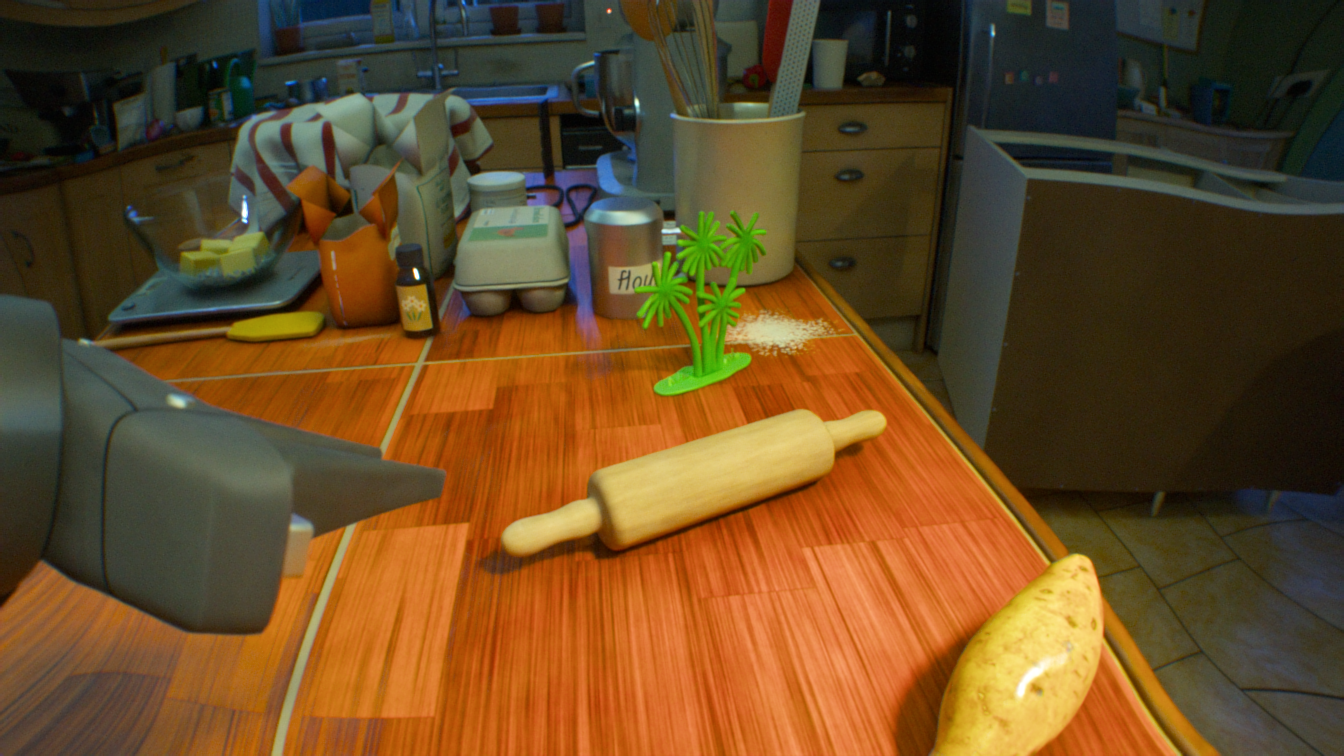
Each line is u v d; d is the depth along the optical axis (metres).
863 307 2.580
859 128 2.300
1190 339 1.513
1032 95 2.261
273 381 0.581
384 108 1.092
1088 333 1.564
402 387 0.566
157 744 0.263
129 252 2.226
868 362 0.583
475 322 0.679
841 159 2.360
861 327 0.646
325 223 0.633
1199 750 0.249
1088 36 2.190
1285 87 2.652
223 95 2.132
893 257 2.515
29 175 1.930
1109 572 1.611
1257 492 1.781
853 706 0.298
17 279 1.887
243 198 0.962
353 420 0.522
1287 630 1.352
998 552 0.379
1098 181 1.451
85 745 0.264
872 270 2.527
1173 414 1.591
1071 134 2.325
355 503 0.183
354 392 0.561
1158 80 2.934
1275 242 1.368
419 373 0.587
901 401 0.526
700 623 0.343
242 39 2.538
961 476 0.442
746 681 0.313
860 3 2.335
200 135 2.101
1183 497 1.825
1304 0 2.635
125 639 0.316
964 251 2.054
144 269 2.258
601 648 0.331
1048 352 1.600
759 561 0.380
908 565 0.374
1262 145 2.628
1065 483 1.717
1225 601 1.431
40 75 2.158
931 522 0.404
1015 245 1.541
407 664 0.324
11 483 0.108
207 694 0.295
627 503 0.370
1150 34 2.831
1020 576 0.362
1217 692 1.221
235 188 0.956
